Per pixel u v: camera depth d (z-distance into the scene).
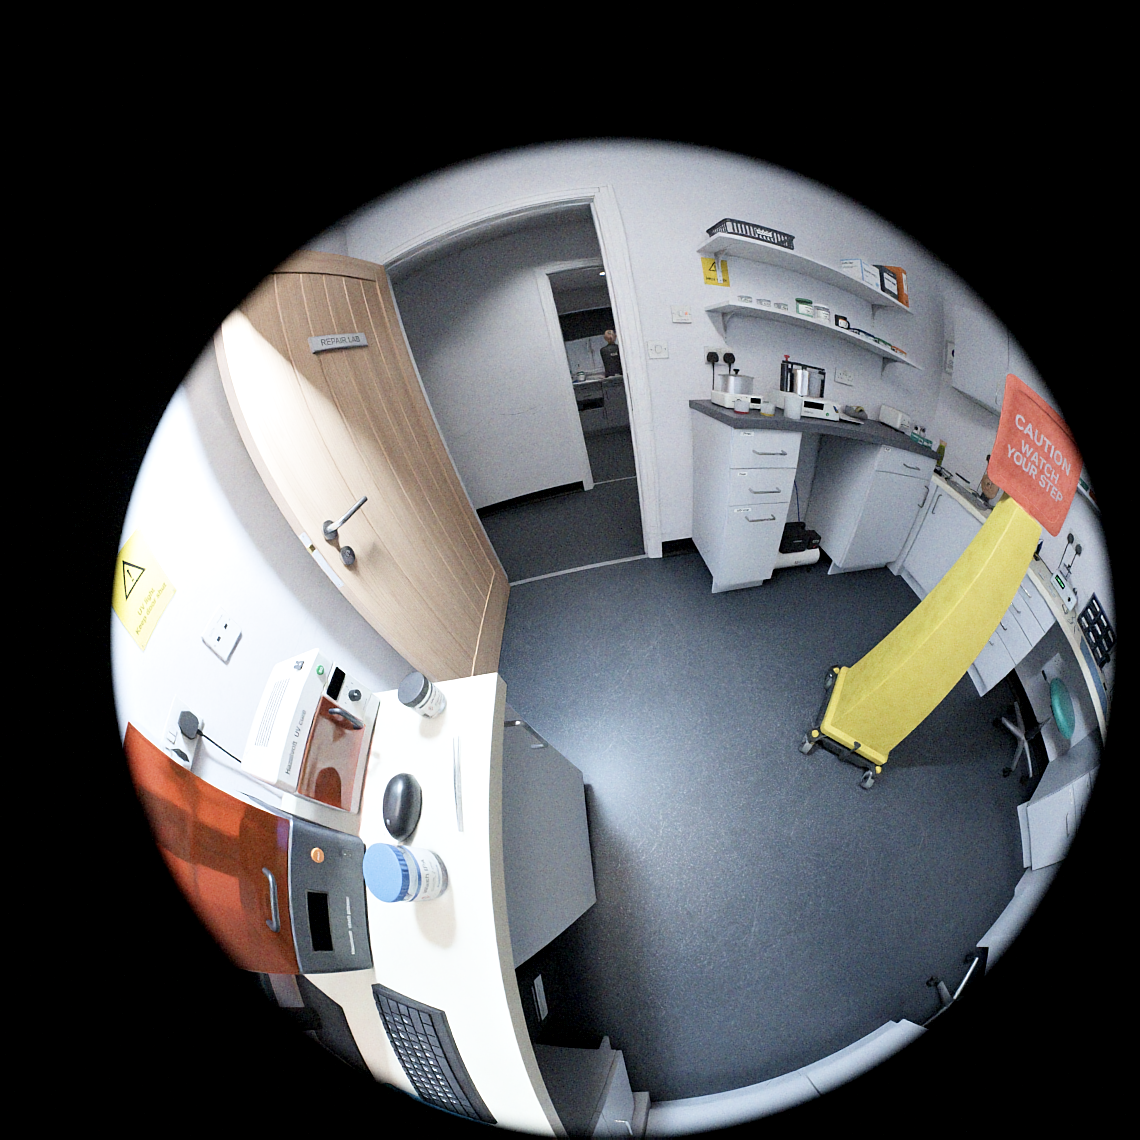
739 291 0.574
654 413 1.079
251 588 0.317
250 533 0.297
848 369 0.778
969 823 0.457
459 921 0.212
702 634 1.344
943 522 0.867
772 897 0.641
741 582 1.368
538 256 0.802
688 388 0.985
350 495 0.529
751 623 1.338
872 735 0.713
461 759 0.350
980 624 0.311
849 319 0.533
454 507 1.146
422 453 0.874
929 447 0.725
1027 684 0.517
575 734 1.139
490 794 0.322
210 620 0.195
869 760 0.765
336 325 0.238
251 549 0.307
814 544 1.362
